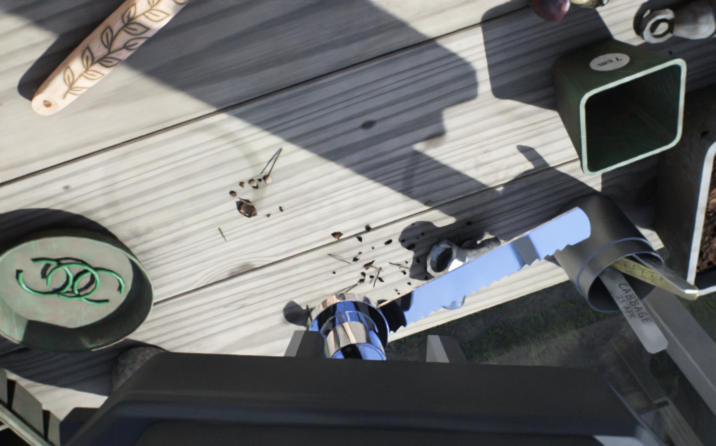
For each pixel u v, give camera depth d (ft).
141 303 1.726
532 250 0.733
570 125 1.581
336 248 1.816
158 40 1.353
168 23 1.336
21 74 1.332
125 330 1.743
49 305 1.693
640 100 1.623
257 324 1.928
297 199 1.683
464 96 1.607
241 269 1.784
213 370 0.430
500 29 1.517
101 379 1.920
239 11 1.354
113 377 1.833
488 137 1.701
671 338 2.007
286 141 1.570
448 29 1.487
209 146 1.531
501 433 0.378
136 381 0.414
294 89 1.491
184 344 1.910
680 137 1.726
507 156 1.754
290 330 1.976
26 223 1.545
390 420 0.381
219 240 1.706
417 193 1.762
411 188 1.746
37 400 1.908
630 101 1.658
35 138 1.422
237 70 1.432
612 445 0.377
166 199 1.593
